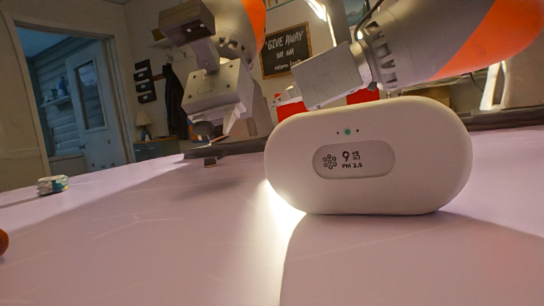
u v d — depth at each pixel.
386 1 2.277
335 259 0.196
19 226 0.432
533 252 0.166
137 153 3.611
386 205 0.253
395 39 0.380
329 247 0.214
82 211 0.472
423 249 0.191
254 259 0.213
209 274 0.202
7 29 2.727
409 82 0.412
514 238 0.185
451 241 0.195
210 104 0.488
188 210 0.378
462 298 0.139
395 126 0.240
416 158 0.237
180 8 0.442
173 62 3.412
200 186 0.531
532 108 0.628
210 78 0.505
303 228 0.257
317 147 0.271
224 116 0.478
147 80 3.605
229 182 0.526
